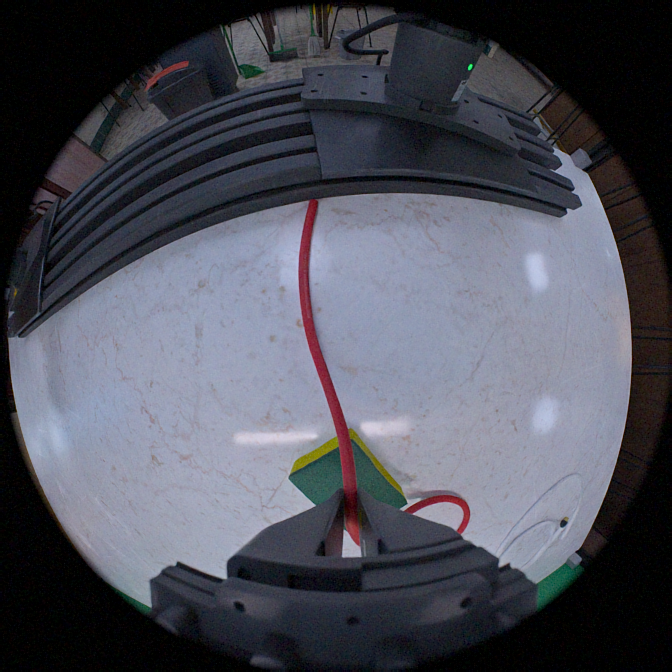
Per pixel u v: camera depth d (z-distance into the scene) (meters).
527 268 0.148
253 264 0.145
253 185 0.111
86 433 0.143
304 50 0.860
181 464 0.145
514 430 0.148
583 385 0.149
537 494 0.149
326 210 0.146
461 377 0.147
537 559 0.151
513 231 0.147
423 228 0.146
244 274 0.145
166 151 0.103
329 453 0.124
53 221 0.098
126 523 0.143
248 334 0.145
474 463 0.147
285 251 0.145
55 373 0.141
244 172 0.105
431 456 0.147
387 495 0.123
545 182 0.107
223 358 0.145
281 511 0.146
